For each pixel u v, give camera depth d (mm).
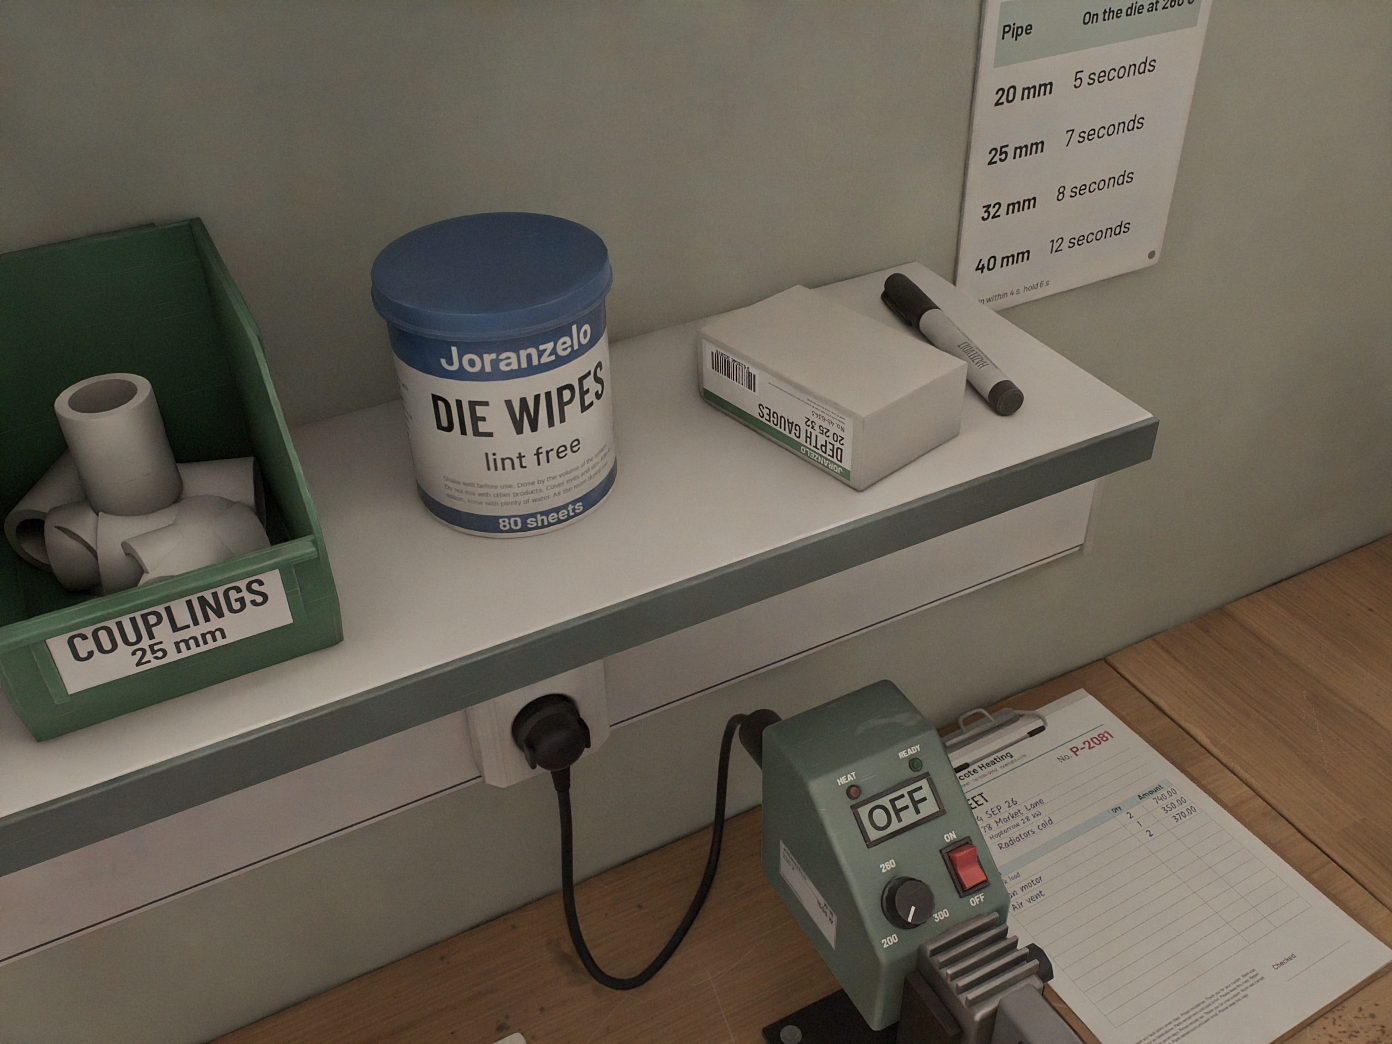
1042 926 882
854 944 687
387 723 494
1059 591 1027
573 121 622
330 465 606
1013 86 731
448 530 564
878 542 574
